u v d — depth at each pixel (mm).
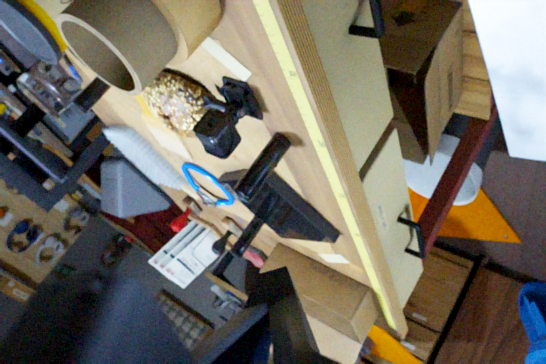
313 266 847
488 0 349
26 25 449
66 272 3442
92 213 3481
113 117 864
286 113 475
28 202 3010
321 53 434
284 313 128
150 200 2466
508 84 403
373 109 556
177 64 412
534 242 1977
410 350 2155
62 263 3392
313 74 412
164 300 3420
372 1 410
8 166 1293
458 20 921
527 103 408
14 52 1686
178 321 3274
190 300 3417
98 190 2981
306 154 525
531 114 415
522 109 417
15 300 3164
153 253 3492
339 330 913
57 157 2703
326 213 635
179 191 1041
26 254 3103
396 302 843
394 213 724
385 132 630
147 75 367
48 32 447
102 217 3465
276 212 693
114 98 764
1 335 3149
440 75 934
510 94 411
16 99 2165
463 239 2325
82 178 2884
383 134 629
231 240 1147
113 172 2422
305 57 395
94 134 3054
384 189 660
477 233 2171
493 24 364
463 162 1098
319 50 430
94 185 2946
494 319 2111
